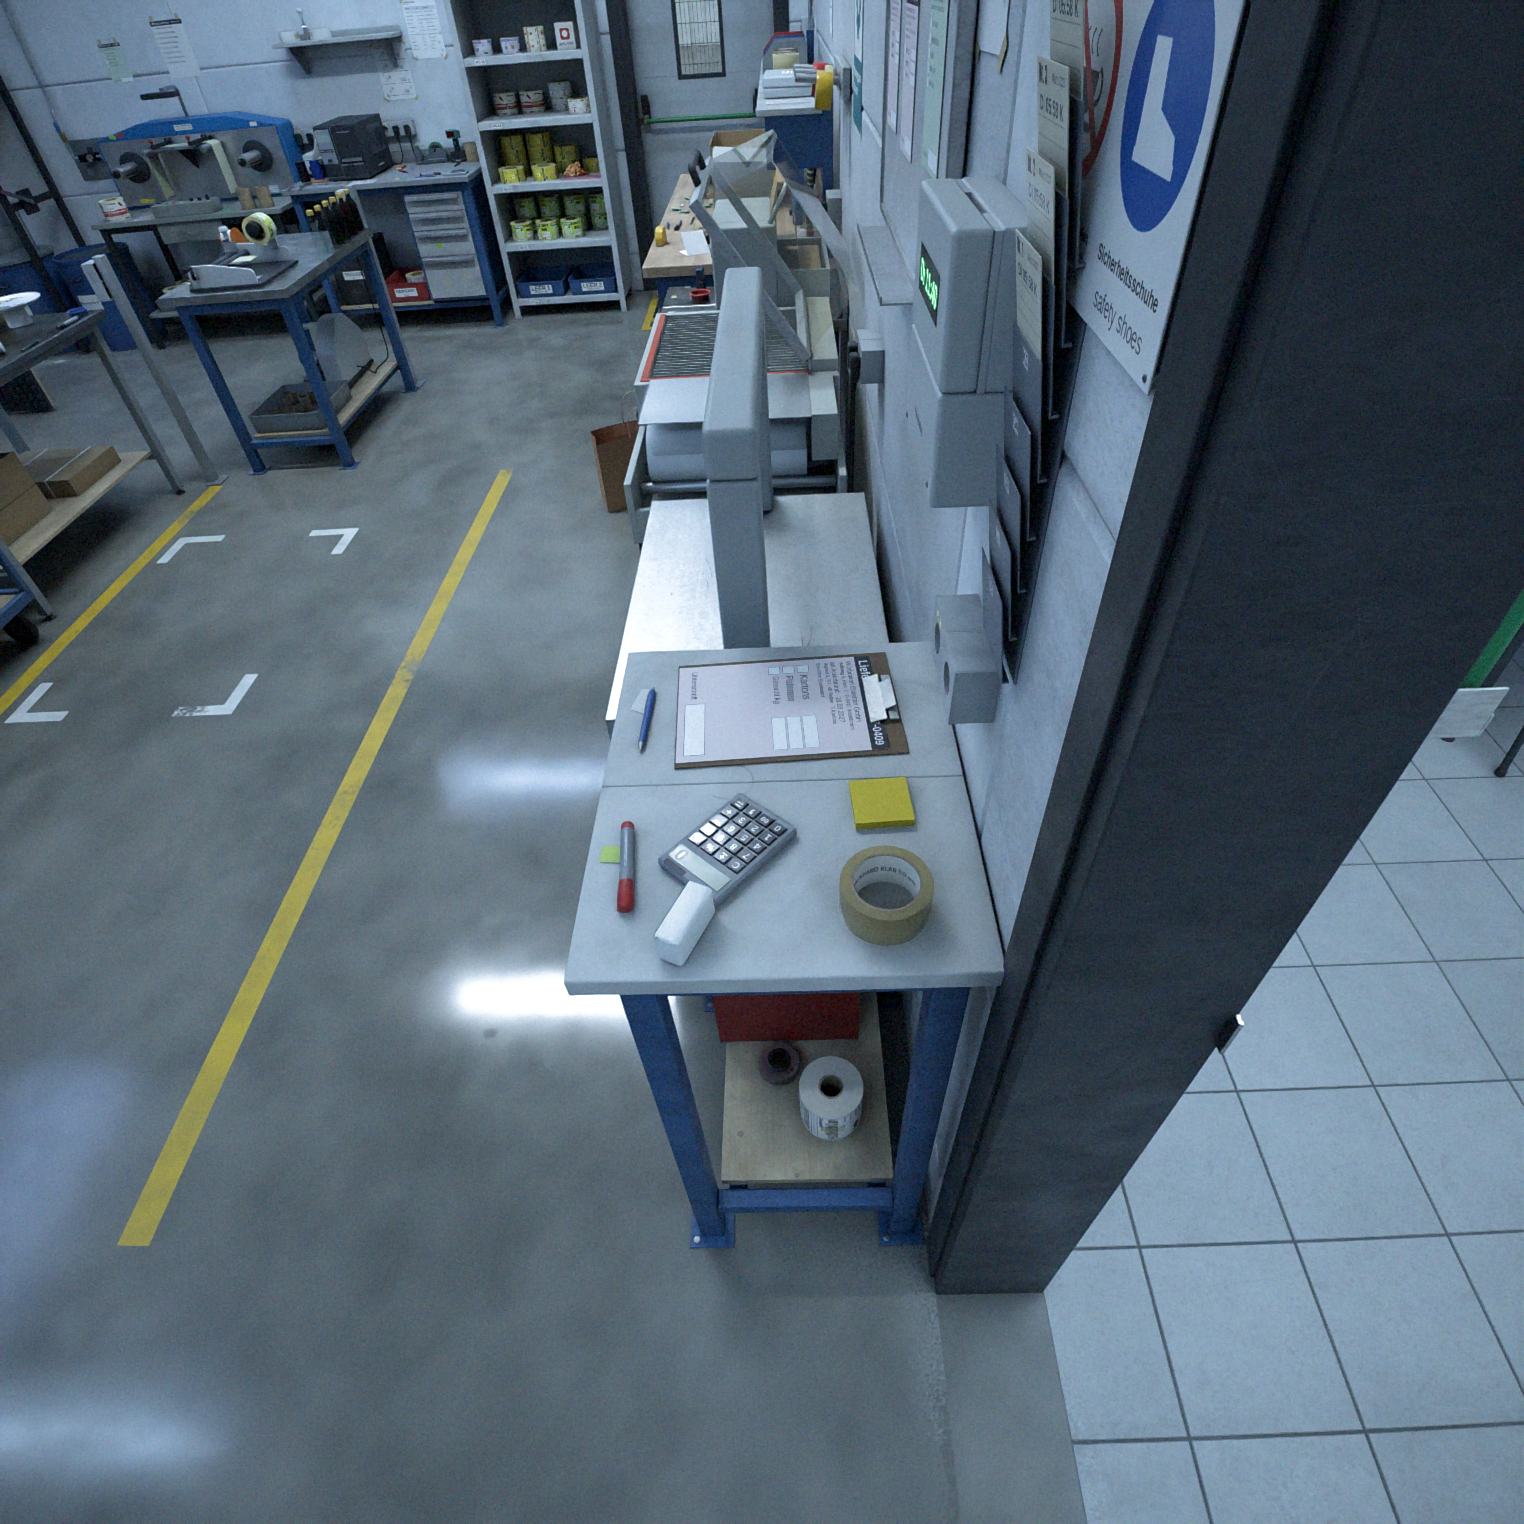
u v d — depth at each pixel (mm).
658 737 1212
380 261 5689
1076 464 654
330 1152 1794
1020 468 734
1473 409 402
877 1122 1620
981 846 1054
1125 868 654
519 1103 1857
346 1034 1994
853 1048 1731
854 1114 1555
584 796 2520
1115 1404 1421
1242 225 386
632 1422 1437
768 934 966
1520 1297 1492
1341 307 371
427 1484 1384
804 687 1271
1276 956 743
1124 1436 1389
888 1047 1912
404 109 5405
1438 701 534
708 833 1057
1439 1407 1386
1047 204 588
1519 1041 1839
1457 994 1930
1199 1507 1316
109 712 2919
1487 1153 1675
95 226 5291
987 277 726
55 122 5357
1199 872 658
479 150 5169
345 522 3830
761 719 1224
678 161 5789
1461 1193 1625
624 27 5131
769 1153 1588
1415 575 468
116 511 4047
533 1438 1425
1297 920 704
